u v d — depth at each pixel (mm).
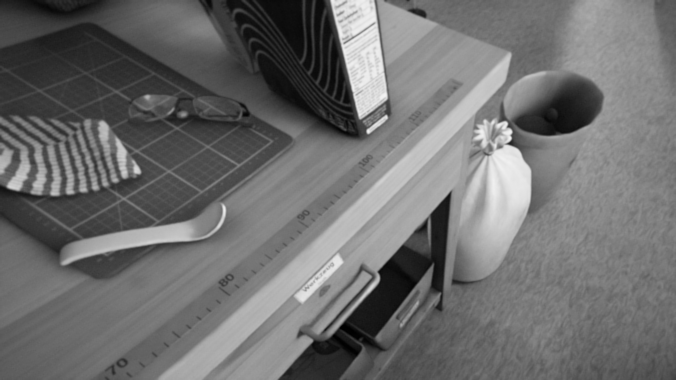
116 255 263
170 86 360
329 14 235
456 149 440
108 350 231
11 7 413
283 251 269
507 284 1264
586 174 1532
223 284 254
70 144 302
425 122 343
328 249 295
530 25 2113
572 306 1218
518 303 1225
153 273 259
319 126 341
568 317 1197
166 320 241
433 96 362
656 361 1120
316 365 897
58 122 324
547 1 2228
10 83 351
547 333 1169
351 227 307
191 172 305
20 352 232
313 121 344
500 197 856
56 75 360
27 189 279
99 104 343
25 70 361
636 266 1296
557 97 1228
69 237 270
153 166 307
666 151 1587
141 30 409
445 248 754
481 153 825
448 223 655
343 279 372
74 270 260
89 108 340
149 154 314
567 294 1241
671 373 1102
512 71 1909
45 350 232
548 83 1180
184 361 229
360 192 299
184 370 233
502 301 1230
